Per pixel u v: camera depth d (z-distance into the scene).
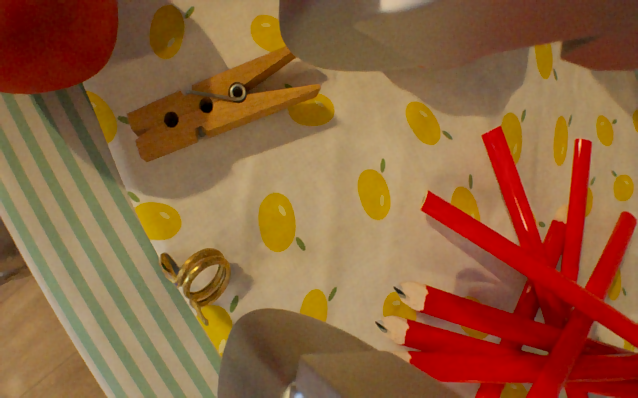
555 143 0.195
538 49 0.196
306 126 0.162
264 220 0.156
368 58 0.053
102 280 0.141
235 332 0.060
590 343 0.160
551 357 0.148
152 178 0.146
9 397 0.860
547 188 0.193
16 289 0.878
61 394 0.893
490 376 0.150
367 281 0.166
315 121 0.163
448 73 0.181
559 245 0.180
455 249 0.177
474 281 0.179
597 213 0.202
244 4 0.158
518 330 0.157
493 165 0.175
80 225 0.140
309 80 0.163
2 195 0.134
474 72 0.184
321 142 0.164
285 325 0.055
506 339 0.159
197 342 0.149
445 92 0.180
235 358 0.054
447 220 0.161
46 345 0.890
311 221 0.161
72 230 0.139
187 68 0.151
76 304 0.138
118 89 0.144
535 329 0.158
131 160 0.144
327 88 0.165
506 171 0.171
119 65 0.145
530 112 0.192
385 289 0.168
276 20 0.161
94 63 0.116
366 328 0.165
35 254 0.136
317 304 0.160
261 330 0.055
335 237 0.164
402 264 0.171
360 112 0.169
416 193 0.174
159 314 0.145
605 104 0.206
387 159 0.171
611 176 0.205
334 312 0.162
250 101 0.145
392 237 0.170
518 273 0.185
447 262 0.176
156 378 0.144
